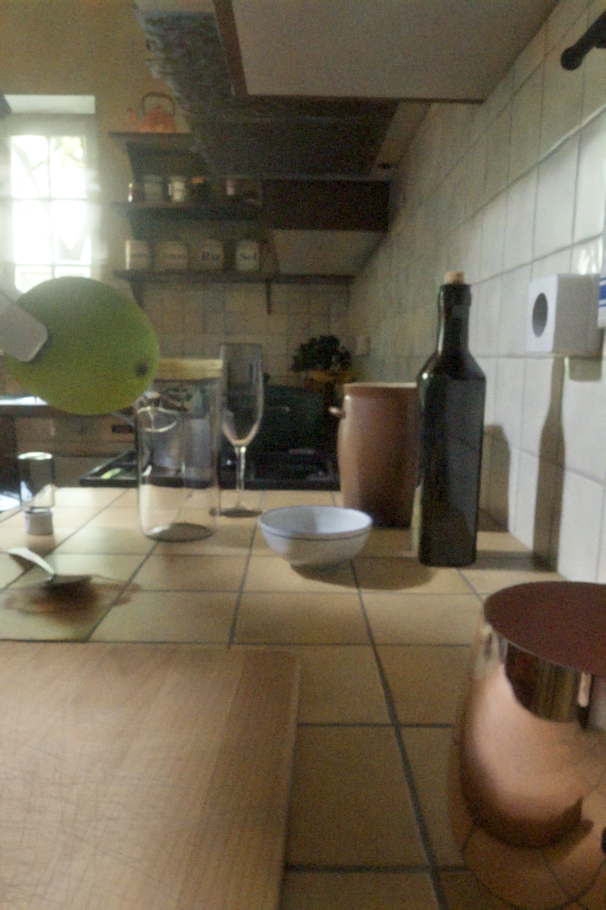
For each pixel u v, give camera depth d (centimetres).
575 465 58.0
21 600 52.9
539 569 62.7
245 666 37.7
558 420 61.9
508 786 20.4
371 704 37.8
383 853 26.4
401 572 61.3
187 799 26.2
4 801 25.9
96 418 261.7
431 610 52.1
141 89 297.7
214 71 110.0
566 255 60.4
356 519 64.7
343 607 52.5
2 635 46.3
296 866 25.6
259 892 21.7
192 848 23.6
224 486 99.8
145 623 48.8
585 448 56.0
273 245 206.9
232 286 311.6
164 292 311.8
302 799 29.6
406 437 74.2
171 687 35.1
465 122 97.2
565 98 60.8
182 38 98.5
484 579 59.6
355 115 129.5
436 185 117.1
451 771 23.6
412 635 47.4
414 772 31.6
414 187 139.1
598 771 18.6
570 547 58.8
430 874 25.3
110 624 48.5
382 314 188.3
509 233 76.7
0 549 66.5
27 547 67.4
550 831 19.3
